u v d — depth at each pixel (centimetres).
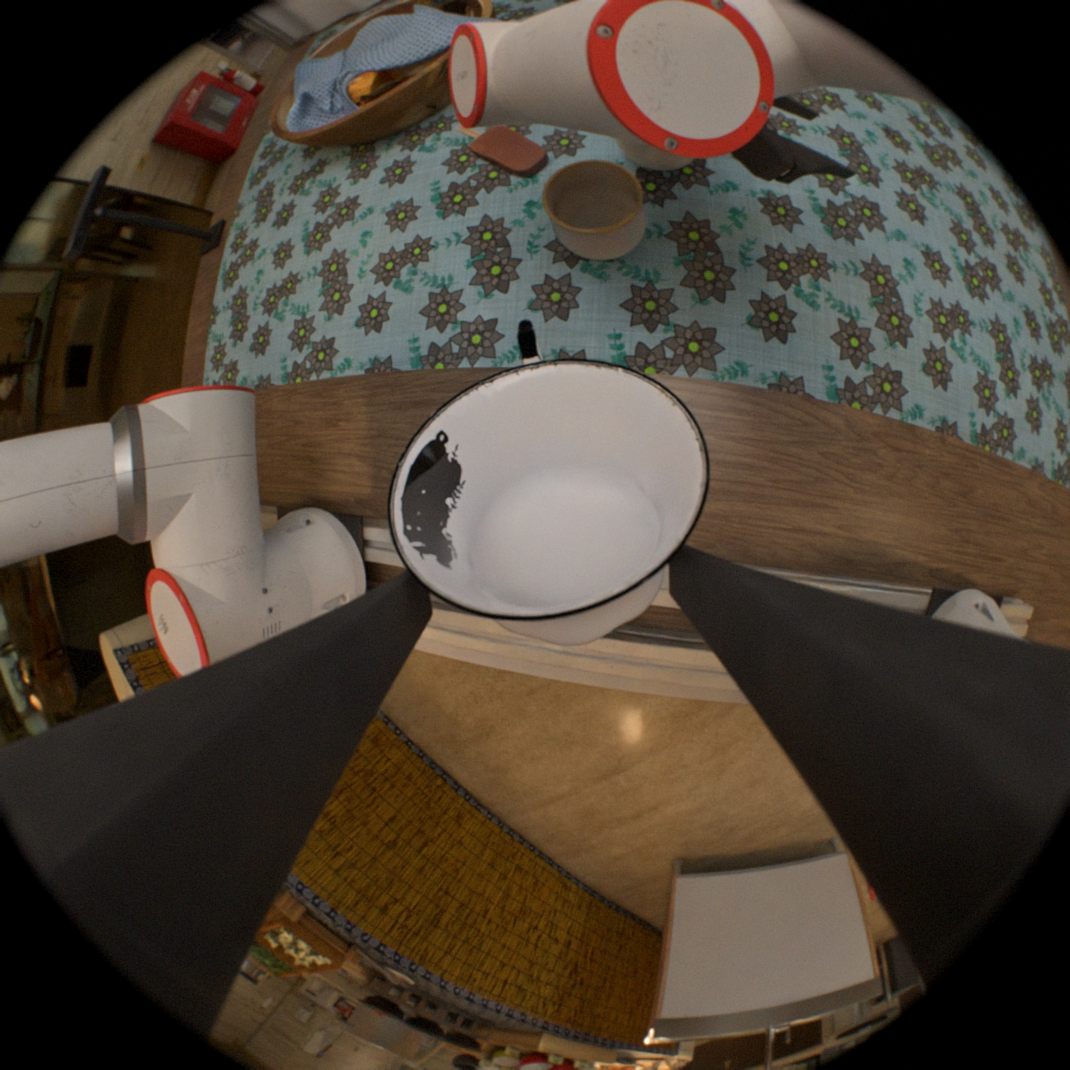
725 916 98.4
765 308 32.1
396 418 44.7
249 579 30.5
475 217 37.0
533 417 14.4
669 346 35.7
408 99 27.1
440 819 137.1
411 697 151.8
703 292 33.4
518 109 12.8
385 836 116.7
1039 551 24.6
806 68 5.5
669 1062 85.2
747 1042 135.8
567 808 145.6
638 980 119.0
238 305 47.9
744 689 6.6
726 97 7.3
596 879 153.4
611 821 142.0
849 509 34.0
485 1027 91.8
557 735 138.2
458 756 152.9
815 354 31.7
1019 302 18.2
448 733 151.1
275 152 40.3
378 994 76.5
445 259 39.0
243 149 41.7
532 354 13.6
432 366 42.1
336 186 39.7
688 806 131.7
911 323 26.9
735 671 7.0
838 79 5.0
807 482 34.8
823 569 36.0
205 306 50.2
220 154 117.2
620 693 128.4
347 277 42.3
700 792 129.0
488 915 114.8
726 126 8.4
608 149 31.3
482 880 126.4
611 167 25.6
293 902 80.5
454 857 127.4
